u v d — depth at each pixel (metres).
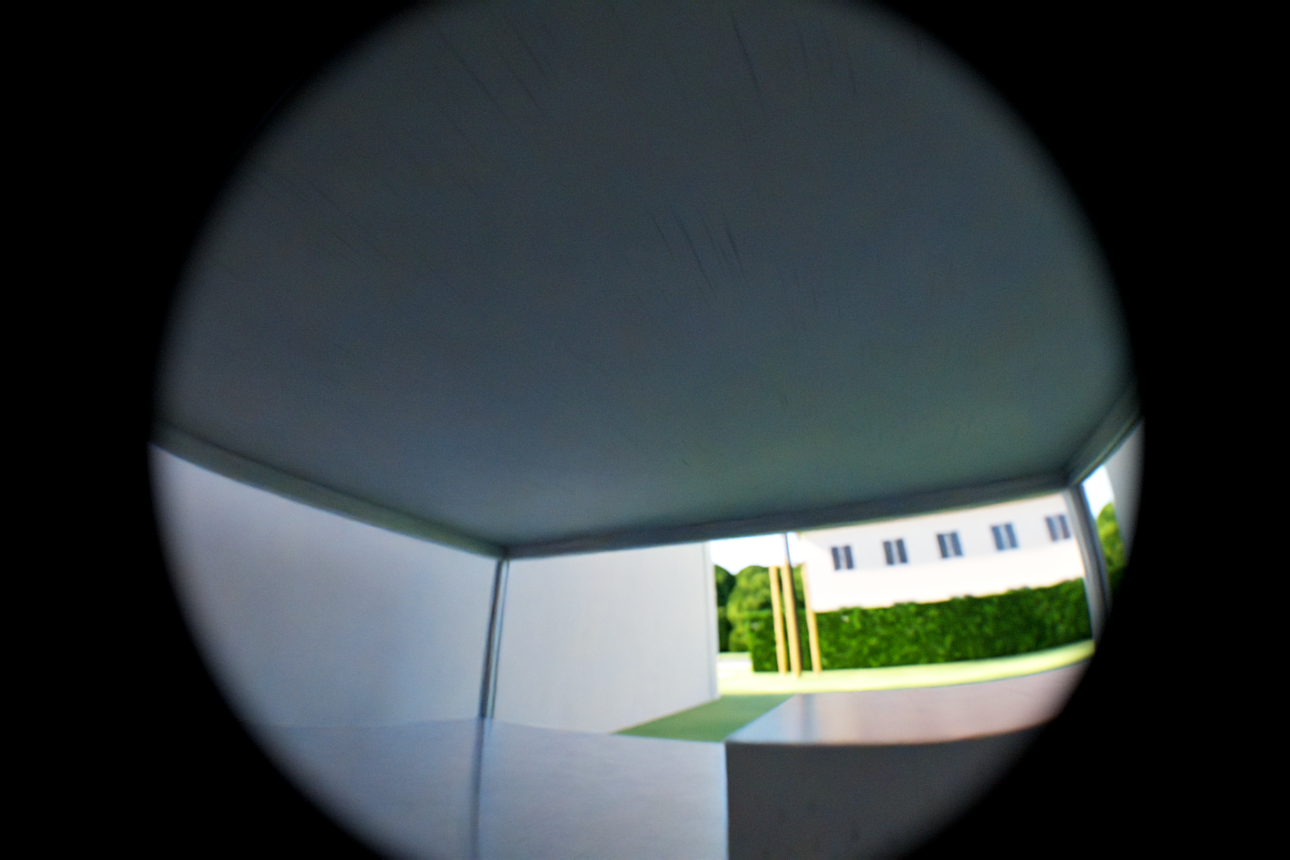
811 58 0.249
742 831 0.178
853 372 0.568
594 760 0.824
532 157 0.315
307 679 1.088
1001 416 0.669
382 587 1.381
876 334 0.498
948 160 0.304
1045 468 0.879
